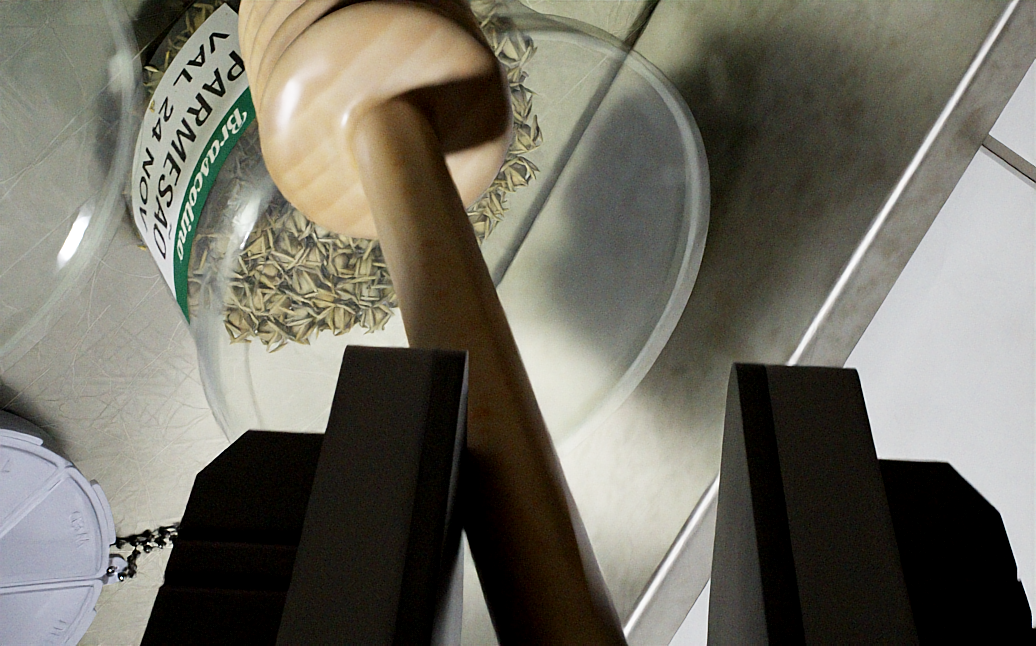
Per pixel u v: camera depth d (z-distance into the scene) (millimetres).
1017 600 104
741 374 115
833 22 497
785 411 112
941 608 103
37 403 509
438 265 142
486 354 132
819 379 115
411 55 167
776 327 493
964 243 486
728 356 502
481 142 172
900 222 480
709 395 504
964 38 469
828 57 497
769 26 512
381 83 168
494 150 173
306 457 114
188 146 447
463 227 149
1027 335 469
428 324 137
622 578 513
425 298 140
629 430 520
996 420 471
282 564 105
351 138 168
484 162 173
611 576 515
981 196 485
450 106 170
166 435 536
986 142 489
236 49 449
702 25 528
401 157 157
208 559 105
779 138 503
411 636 93
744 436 109
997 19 464
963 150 478
